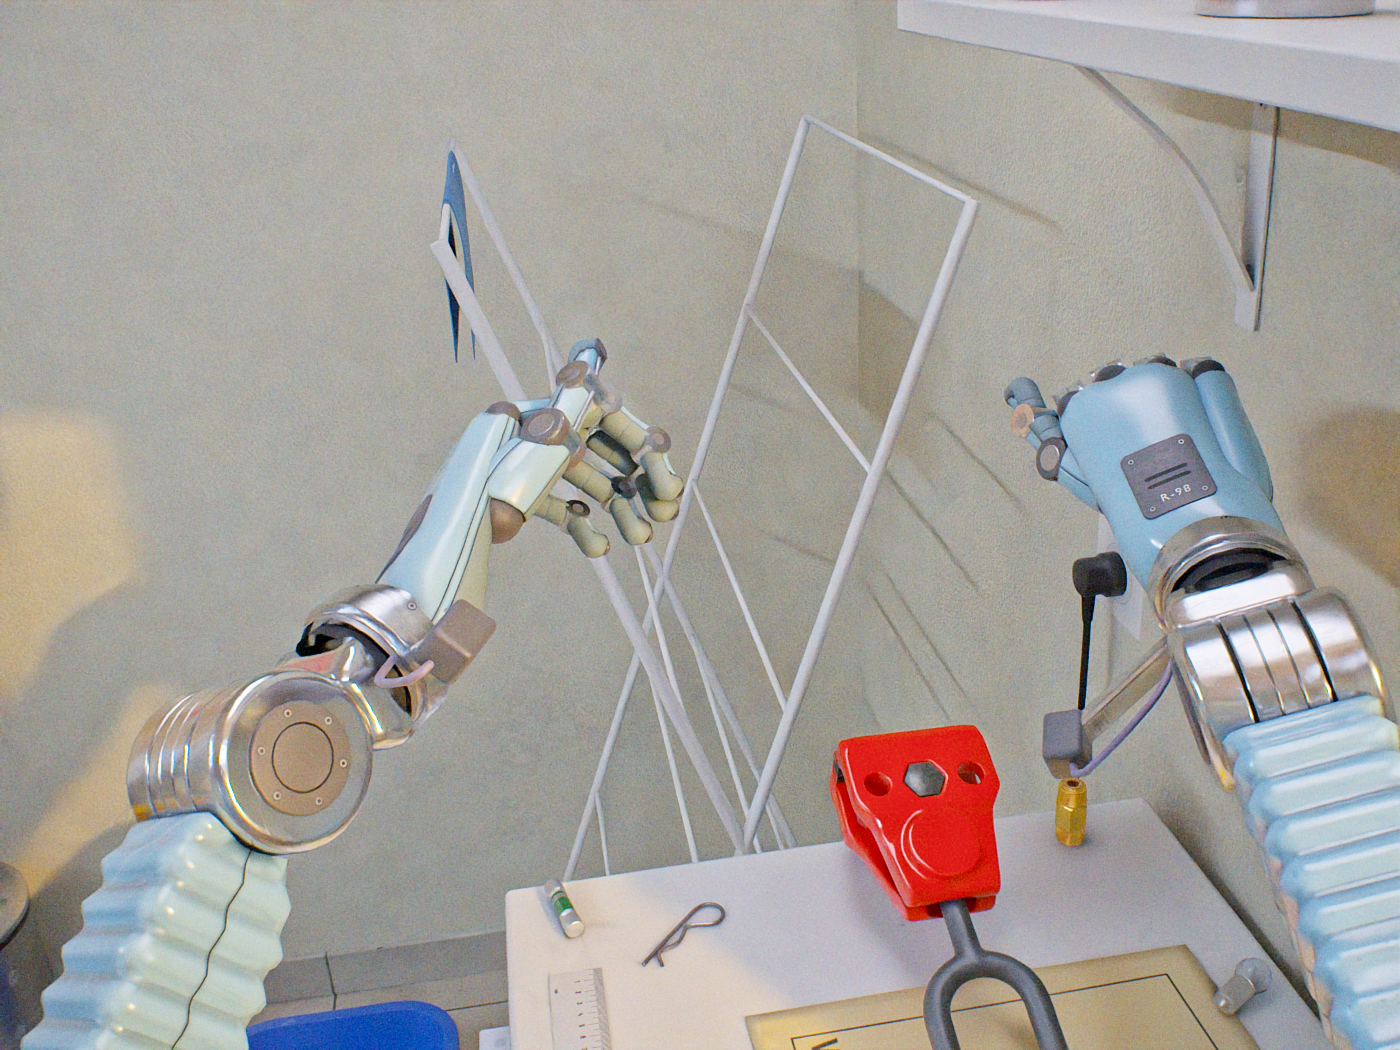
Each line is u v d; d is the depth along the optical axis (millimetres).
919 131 1500
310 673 499
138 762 496
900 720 1847
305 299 1708
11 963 1709
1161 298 983
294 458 1777
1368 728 467
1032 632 1312
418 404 1781
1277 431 850
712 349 1825
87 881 1941
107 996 422
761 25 1689
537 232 1729
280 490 1789
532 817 2034
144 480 1753
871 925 941
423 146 1669
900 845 862
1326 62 431
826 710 2059
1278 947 911
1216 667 505
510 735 1978
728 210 1763
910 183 1552
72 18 1550
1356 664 489
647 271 1772
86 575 1783
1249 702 500
